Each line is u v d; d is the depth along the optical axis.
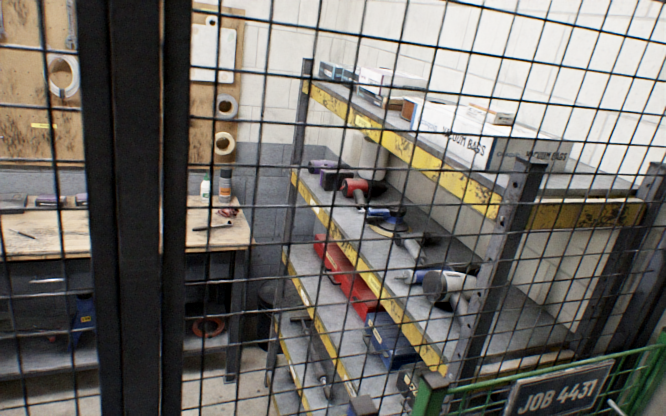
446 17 1.601
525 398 0.705
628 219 0.915
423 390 0.615
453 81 1.566
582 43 1.102
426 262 1.346
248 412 2.304
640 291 0.900
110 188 0.436
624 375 0.984
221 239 2.094
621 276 0.983
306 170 1.958
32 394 2.206
